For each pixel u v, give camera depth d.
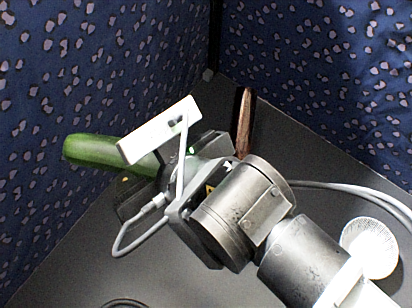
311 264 0.276
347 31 0.654
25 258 0.673
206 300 0.701
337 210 0.787
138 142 0.400
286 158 0.841
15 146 0.524
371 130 0.762
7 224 0.588
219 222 0.300
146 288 0.709
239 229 0.299
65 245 0.742
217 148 0.461
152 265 0.728
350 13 0.629
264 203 0.302
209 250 0.332
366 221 0.739
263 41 0.792
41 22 0.460
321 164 0.836
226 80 0.938
